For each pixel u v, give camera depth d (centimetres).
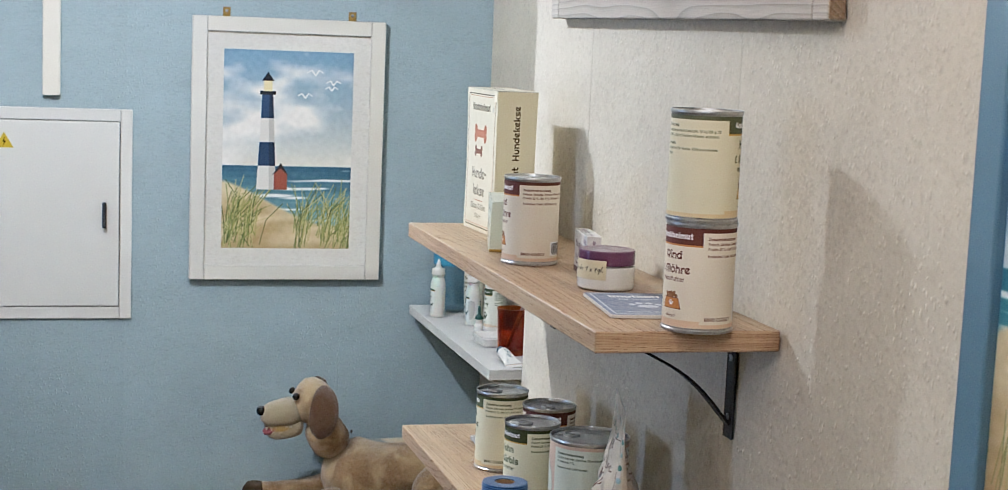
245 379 410.3
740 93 182.6
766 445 175.6
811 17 160.5
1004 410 129.1
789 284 170.3
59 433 400.5
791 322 169.8
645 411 211.7
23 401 397.2
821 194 163.2
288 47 400.0
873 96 152.8
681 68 199.8
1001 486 129.4
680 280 167.1
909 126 146.3
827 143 161.9
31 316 394.1
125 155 394.3
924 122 143.7
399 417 421.8
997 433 130.0
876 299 152.1
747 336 170.6
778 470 172.6
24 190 389.4
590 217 233.7
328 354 414.7
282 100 401.4
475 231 246.0
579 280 194.4
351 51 404.0
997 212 128.6
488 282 207.3
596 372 230.9
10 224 389.7
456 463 236.5
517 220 211.2
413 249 416.4
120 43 391.0
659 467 206.7
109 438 403.7
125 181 395.2
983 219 130.4
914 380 145.3
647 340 167.8
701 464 193.3
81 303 396.5
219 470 411.9
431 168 414.6
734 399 183.1
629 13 211.3
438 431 255.1
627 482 185.1
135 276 399.7
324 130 405.1
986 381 130.5
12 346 394.7
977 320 131.2
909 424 146.1
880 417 151.3
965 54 137.2
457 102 413.8
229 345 408.0
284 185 404.5
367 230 410.4
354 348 416.2
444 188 416.2
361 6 404.3
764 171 176.4
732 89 184.8
